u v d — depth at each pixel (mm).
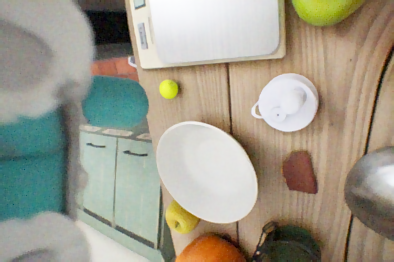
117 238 961
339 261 316
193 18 267
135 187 860
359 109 233
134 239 863
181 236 505
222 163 352
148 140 920
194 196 370
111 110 79
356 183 249
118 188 913
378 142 235
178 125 301
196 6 259
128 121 85
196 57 284
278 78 249
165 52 306
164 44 302
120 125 86
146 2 301
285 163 296
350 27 211
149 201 821
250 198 295
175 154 367
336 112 248
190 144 364
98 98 77
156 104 391
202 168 379
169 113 383
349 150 254
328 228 305
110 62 1736
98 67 1837
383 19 201
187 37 281
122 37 937
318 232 317
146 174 830
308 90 234
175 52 298
